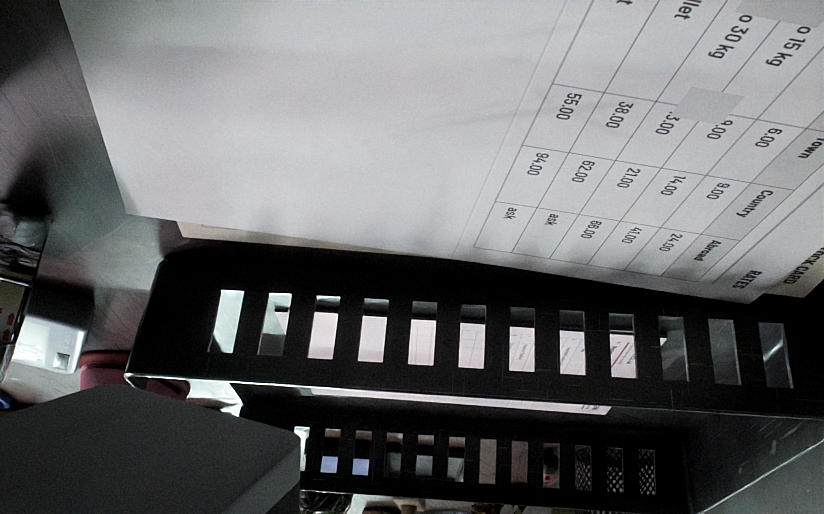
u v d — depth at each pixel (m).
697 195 0.316
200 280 0.404
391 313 0.395
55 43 0.272
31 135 0.323
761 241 0.343
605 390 0.375
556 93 0.268
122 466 0.054
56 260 0.427
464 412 0.608
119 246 0.407
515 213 0.339
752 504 0.561
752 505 0.561
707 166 0.299
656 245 0.353
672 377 0.510
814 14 0.228
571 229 0.347
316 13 0.243
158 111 0.292
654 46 0.245
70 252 0.417
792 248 0.346
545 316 0.394
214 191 0.339
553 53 0.251
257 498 0.054
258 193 0.338
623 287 0.401
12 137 0.325
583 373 0.504
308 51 0.258
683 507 0.597
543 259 0.372
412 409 0.611
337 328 0.391
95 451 0.056
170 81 0.276
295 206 0.345
